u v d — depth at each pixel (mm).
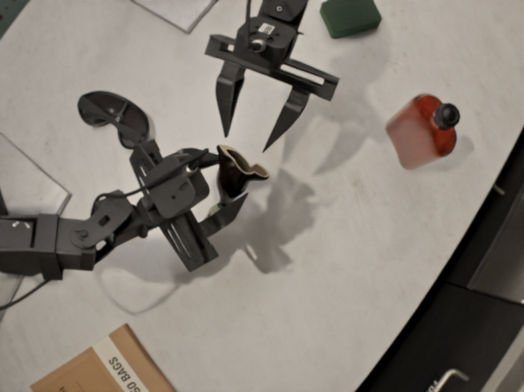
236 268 719
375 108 733
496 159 729
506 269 694
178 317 715
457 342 703
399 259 720
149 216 434
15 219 391
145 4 726
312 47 738
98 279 717
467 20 743
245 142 729
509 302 650
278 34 385
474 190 726
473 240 901
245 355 712
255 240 721
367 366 711
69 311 714
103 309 715
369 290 718
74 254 393
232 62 475
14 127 731
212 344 713
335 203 725
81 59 737
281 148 729
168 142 729
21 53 739
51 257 387
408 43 740
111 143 729
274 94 734
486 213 914
